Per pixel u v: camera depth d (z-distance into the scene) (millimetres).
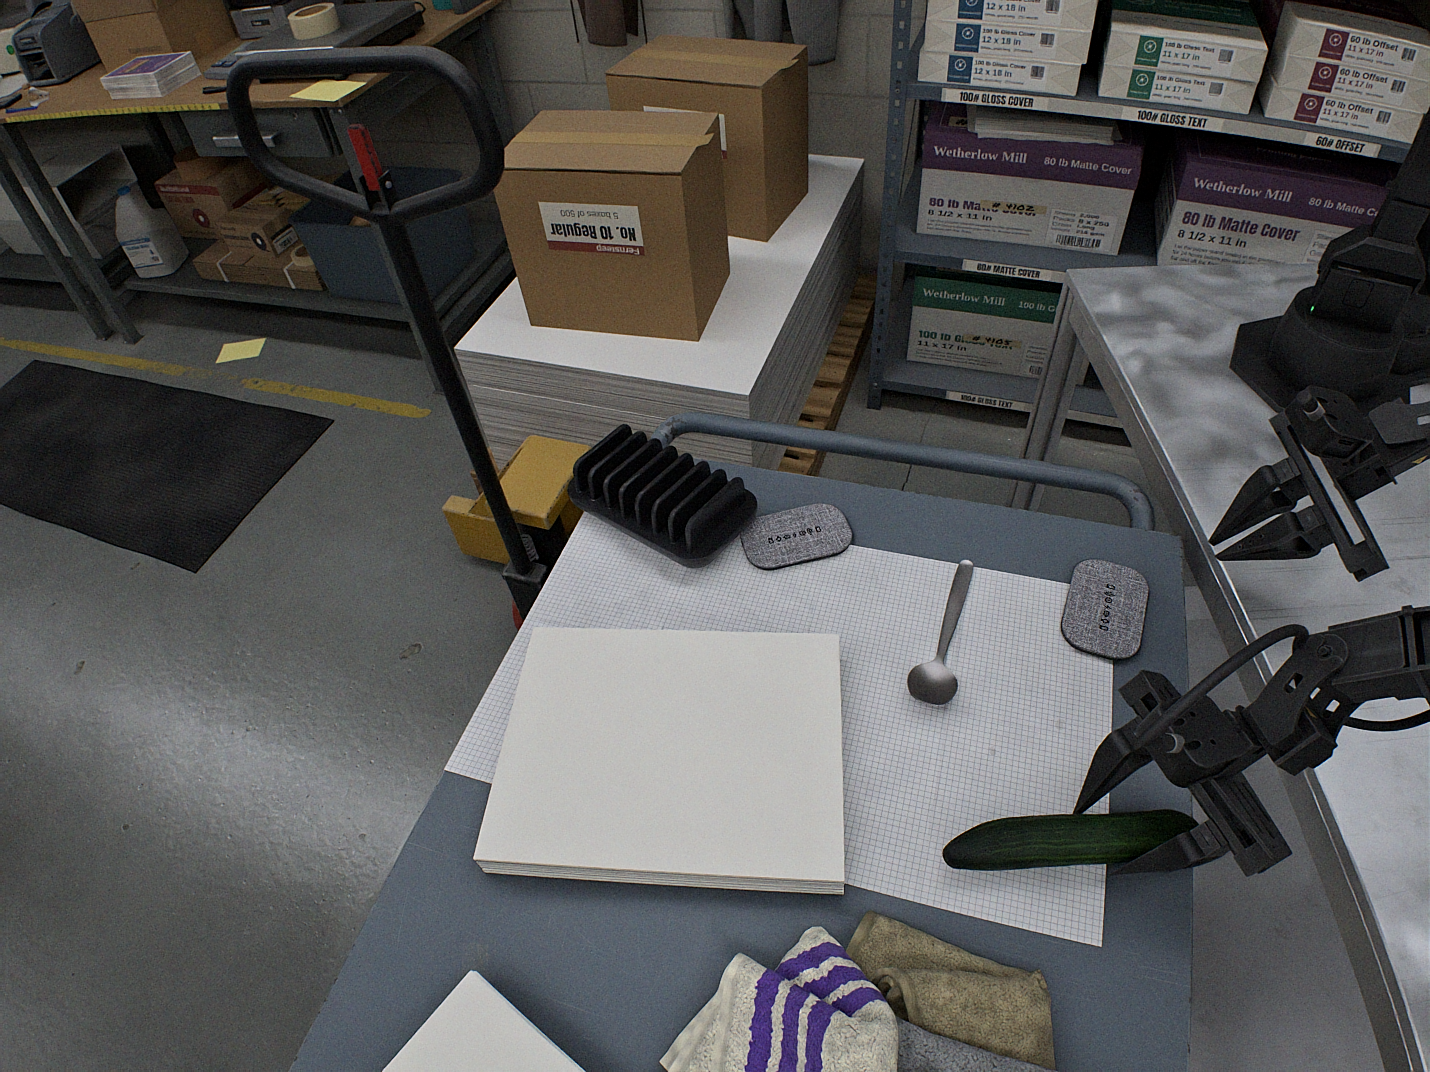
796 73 1799
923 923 599
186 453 2370
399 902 640
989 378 2124
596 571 844
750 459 1707
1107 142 1647
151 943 1446
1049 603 771
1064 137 1672
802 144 1950
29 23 2159
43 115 2043
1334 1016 997
